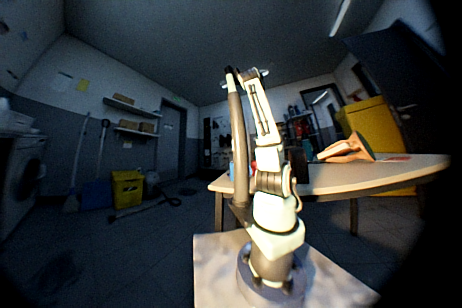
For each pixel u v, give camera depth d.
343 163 0.244
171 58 1.604
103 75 1.239
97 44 1.055
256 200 0.154
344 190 0.117
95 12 0.638
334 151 0.290
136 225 0.608
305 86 1.718
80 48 0.895
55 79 0.637
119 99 1.234
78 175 0.717
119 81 1.487
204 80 2.230
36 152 0.355
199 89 2.595
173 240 0.513
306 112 1.422
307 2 0.490
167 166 2.276
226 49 1.410
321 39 0.798
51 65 0.580
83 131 0.875
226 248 0.170
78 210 0.480
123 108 1.441
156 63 1.689
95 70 1.124
